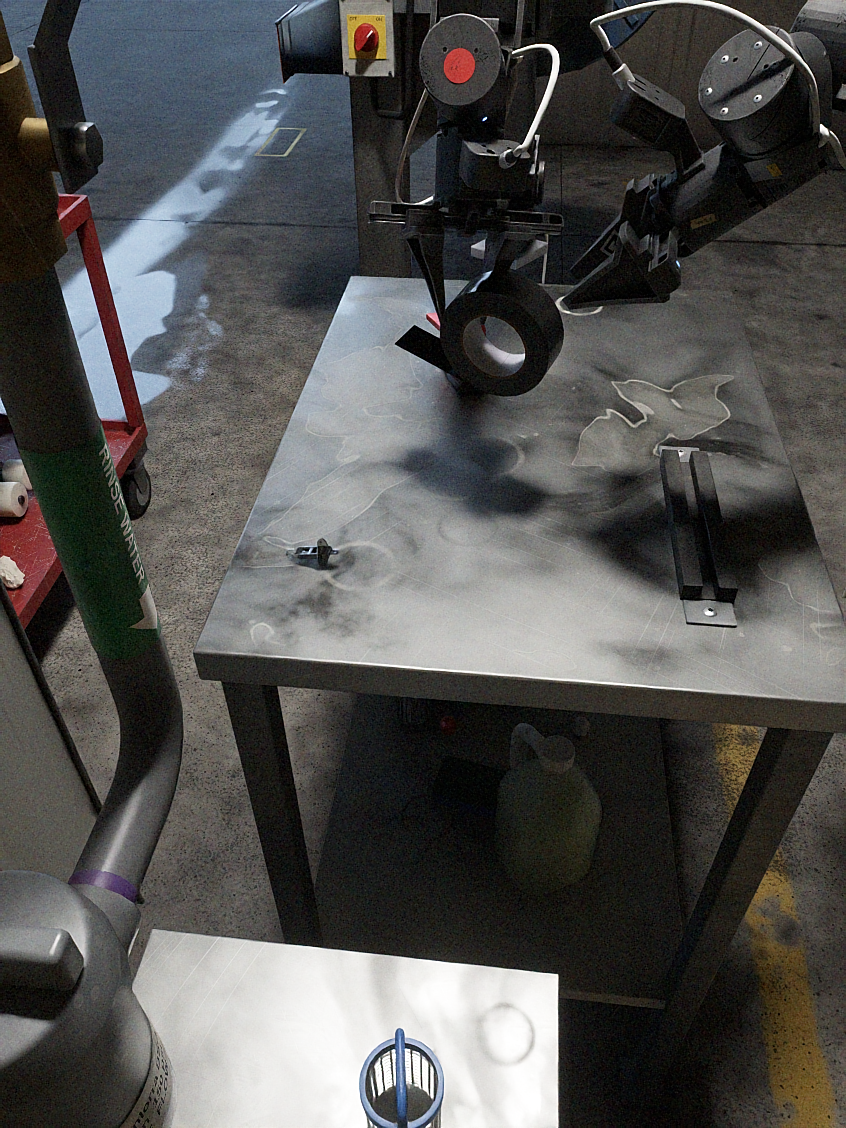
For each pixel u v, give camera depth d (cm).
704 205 63.1
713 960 95.1
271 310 312.7
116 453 210.1
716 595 72.1
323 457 88.8
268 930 142.5
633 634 69.9
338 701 178.2
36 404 33.2
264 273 336.7
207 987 75.7
